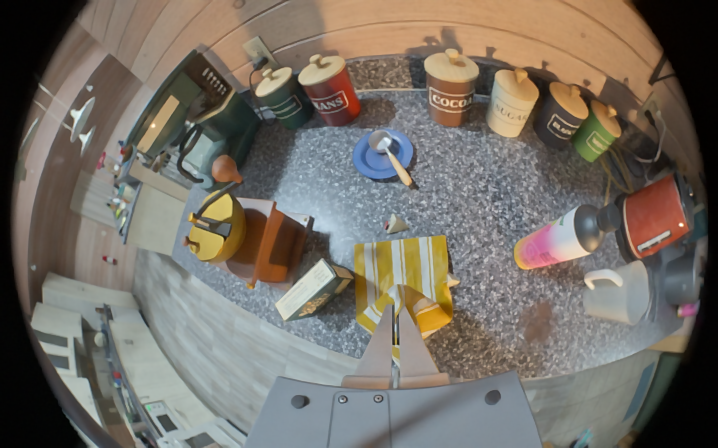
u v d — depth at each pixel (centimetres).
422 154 37.5
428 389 5.6
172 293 178.1
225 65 41.1
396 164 35.2
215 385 126.6
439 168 35.7
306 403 5.5
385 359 9.5
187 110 31.3
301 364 116.6
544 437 43.2
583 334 17.7
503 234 29.1
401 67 37.7
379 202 37.0
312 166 43.9
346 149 42.7
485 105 36.9
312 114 49.1
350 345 30.8
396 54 35.6
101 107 104.4
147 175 112.3
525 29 17.4
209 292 157.4
